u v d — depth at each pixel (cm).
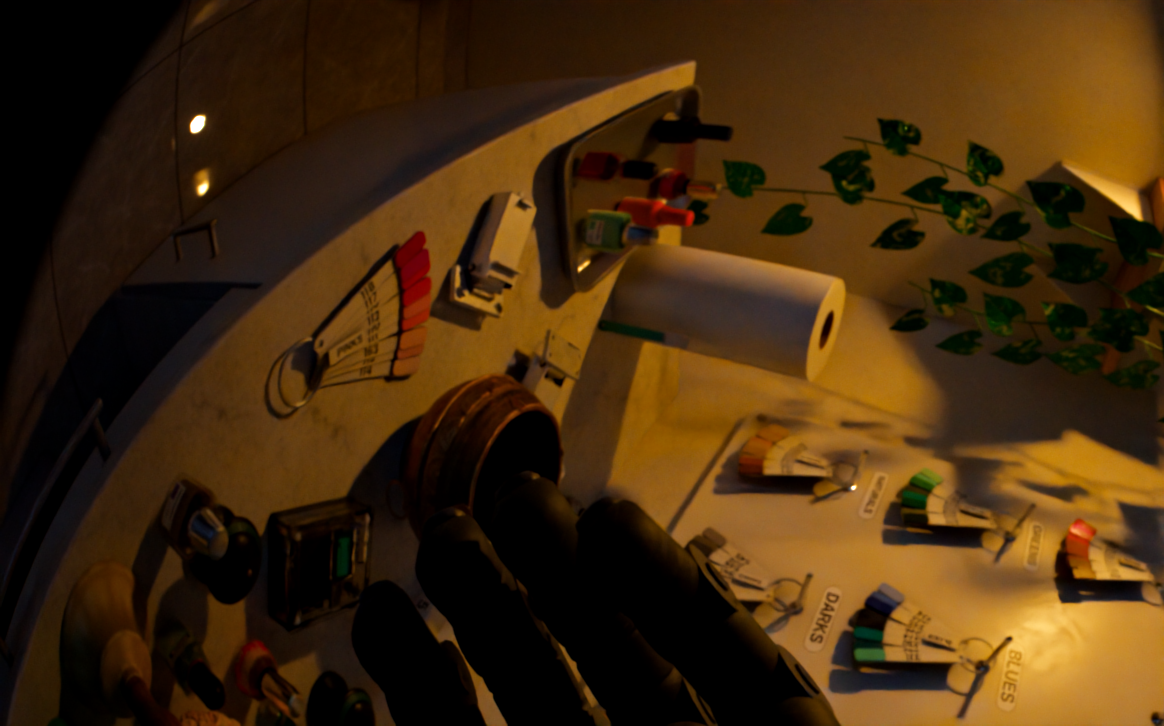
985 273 78.5
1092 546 84.1
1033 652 74.9
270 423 23.5
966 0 71.1
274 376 22.6
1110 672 75.5
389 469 37.4
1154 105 78.7
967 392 103.5
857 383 99.2
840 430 92.1
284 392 24.0
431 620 47.0
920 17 74.3
